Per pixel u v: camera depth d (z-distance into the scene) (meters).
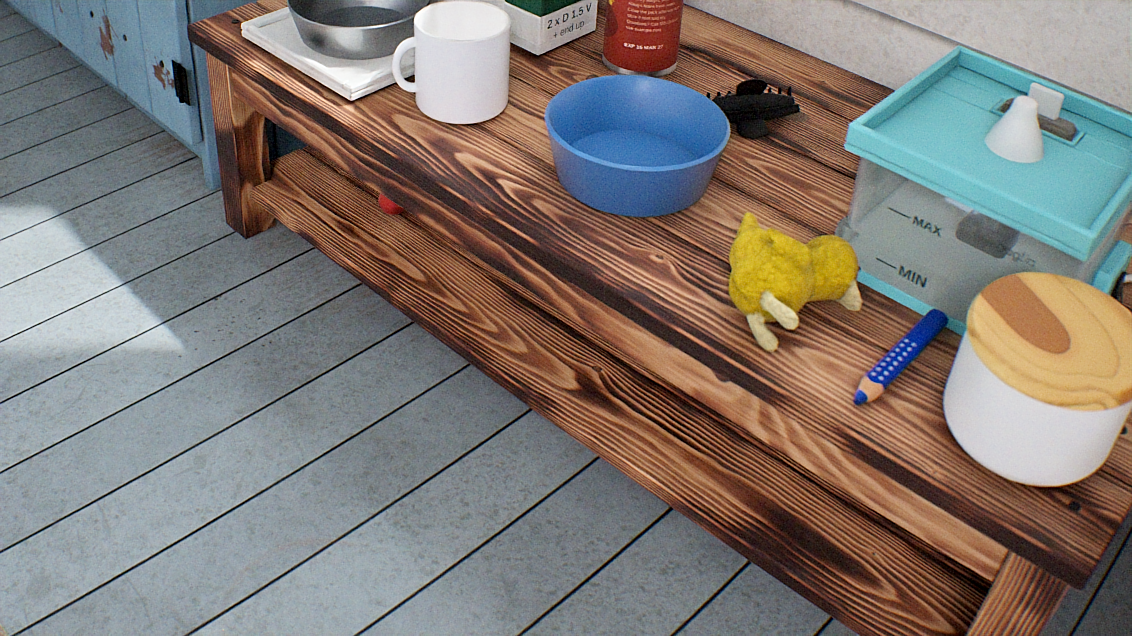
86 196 1.387
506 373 1.028
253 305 1.211
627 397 1.000
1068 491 0.633
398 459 1.020
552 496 0.982
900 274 0.792
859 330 0.776
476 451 1.030
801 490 0.897
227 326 1.180
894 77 1.096
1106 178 0.747
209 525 0.944
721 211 0.908
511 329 1.082
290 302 1.217
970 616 0.772
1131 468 0.644
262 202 1.279
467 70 0.993
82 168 1.444
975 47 1.014
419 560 0.918
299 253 1.294
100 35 1.464
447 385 1.108
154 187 1.408
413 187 1.011
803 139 1.007
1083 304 0.652
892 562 0.825
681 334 0.781
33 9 1.645
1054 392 0.587
